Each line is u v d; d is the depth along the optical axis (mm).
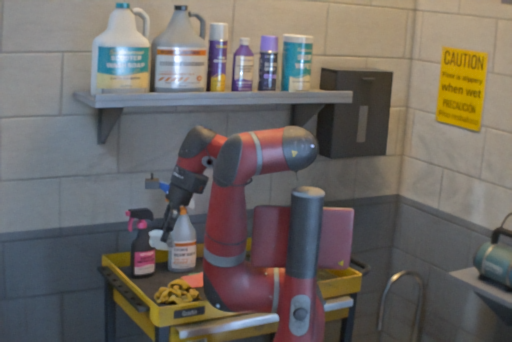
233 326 2210
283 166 1756
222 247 1825
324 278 2554
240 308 1922
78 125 2388
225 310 1936
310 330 1877
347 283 2449
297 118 2779
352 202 3053
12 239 2353
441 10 2875
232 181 1725
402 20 2977
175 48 2316
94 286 2544
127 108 2462
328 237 1881
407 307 3160
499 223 2690
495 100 2671
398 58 3010
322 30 2788
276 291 1906
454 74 2838
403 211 3154
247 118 2708
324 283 2397
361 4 2854
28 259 2397
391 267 3240
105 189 2487
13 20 2198
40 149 2339
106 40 2204
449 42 2853
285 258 1886
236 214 1778
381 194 3127
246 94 2426
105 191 2489
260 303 1911
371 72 2810
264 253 1879
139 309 2134
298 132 1762
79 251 2486
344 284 2443
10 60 2223
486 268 2424
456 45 2822
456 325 2905
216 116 2642
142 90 2296
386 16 2930
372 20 2899
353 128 2825
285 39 2571
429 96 2975
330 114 2788
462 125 2821
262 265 1888
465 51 2777
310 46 2574
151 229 2609
